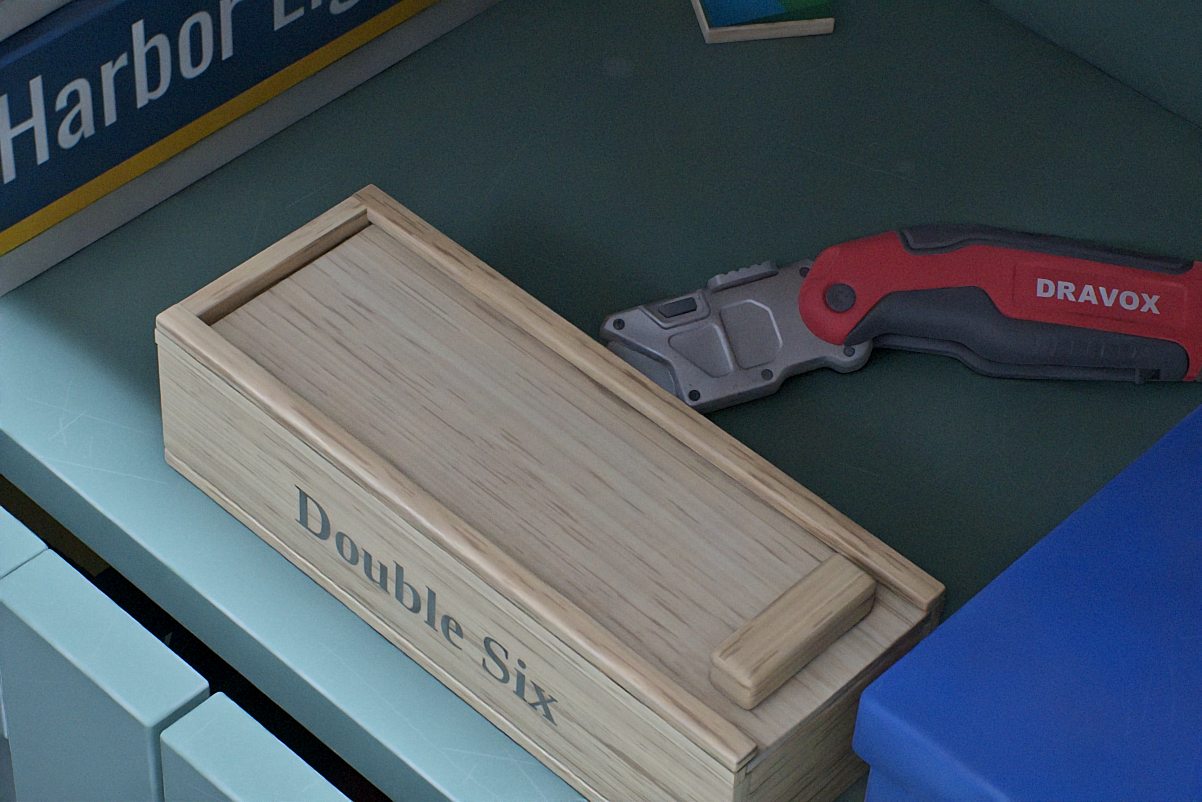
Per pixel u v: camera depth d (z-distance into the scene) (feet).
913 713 1.895
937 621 2.036
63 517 2.283
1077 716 1.900
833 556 2.002
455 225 2.471
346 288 2.210
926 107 2.612
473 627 2.053
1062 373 2.362
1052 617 1.958
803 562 2.042
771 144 2.565
